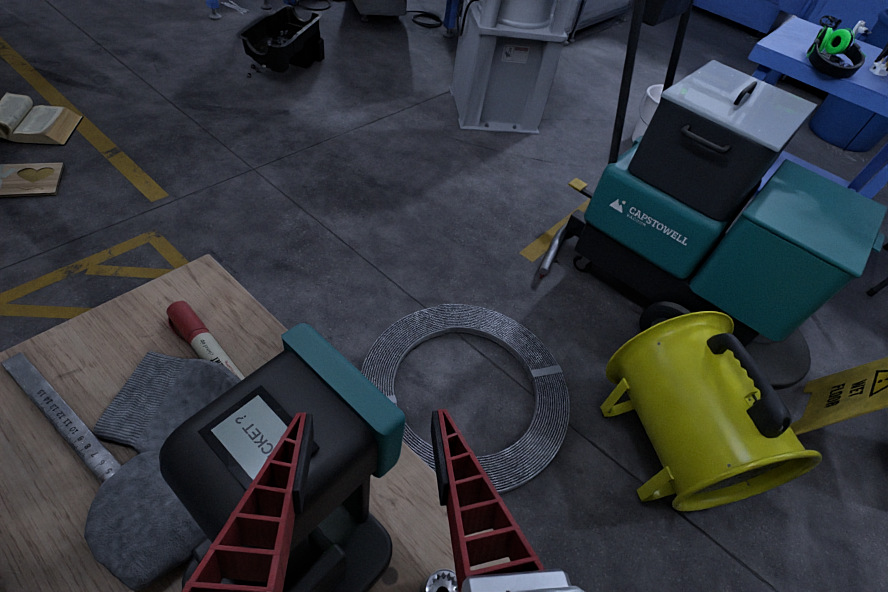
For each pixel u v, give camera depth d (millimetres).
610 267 1747
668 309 1604
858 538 1373
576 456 1412
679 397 1196
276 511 138
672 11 1371
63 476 362
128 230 1727
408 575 353
